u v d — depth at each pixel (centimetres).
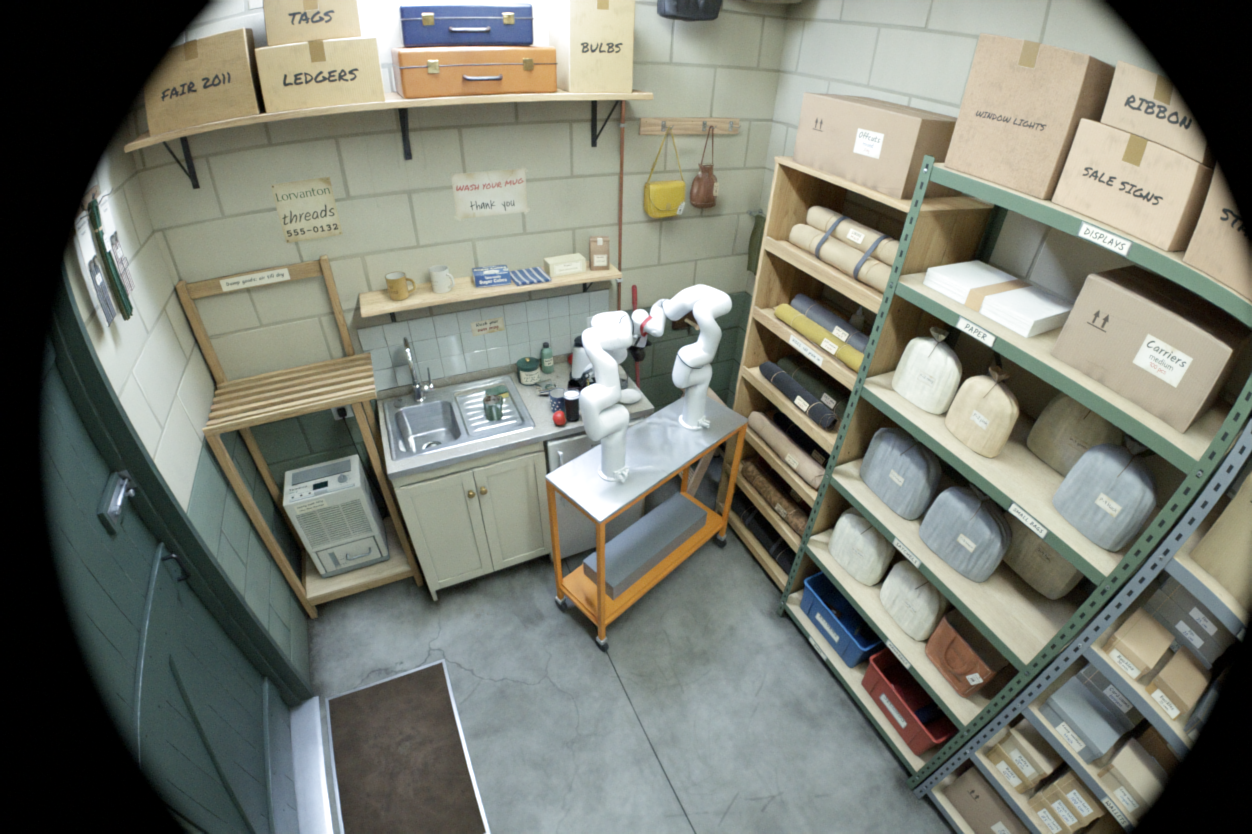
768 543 283.4
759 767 210.7
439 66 157.5
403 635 246.8
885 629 202.2
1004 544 159.1
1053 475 149.9
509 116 201.1
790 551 275.7
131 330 138.7
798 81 230.0
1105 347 115.6
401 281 205.0
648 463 218.9
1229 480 90.7
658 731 220.7
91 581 104.4
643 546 258.5
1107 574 120.8
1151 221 97.8
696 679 240.2
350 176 187.5
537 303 252.2
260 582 200.9
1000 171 125.1
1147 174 95.7
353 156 184.2
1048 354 128.2
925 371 167.3
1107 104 100.7
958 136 131.8
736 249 287.8
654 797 199.8
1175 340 101.4
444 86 161.7
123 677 105.5
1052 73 106.3
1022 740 155.3
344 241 199.5
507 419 237.5
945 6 160.1
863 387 182.2
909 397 175.5
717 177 257.7
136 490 133.6
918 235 158.2
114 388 123.3
